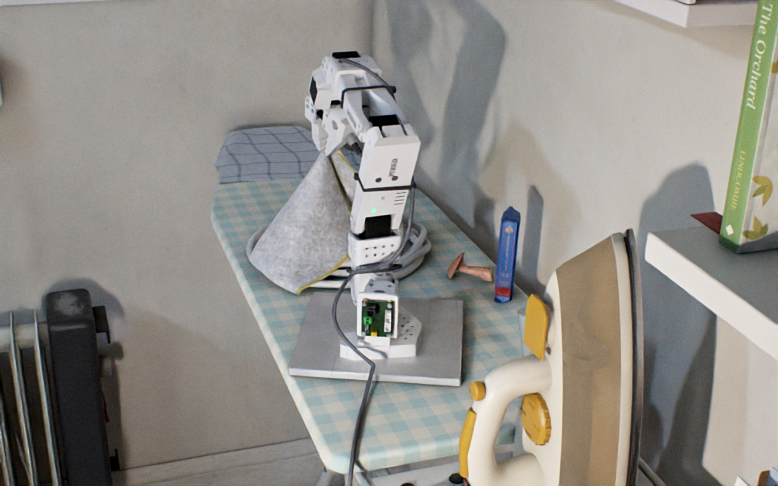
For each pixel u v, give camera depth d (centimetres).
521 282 141.6
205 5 179.1
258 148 177.9
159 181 189.2
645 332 112.7
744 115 67.5
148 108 183.1
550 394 89.9
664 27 102.7
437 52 161.3
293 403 218.5
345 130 123.3
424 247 137.6
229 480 218.9
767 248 70.7
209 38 181.7
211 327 204.8
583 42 118.3
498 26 139.3
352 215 115.1
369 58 116.9
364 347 112.0
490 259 139.7
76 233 187.9
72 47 174.5
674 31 101.2
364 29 190.5
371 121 108.2
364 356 109.3
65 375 173.5
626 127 111.7
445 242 143.9
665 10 80.9
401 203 113.0
